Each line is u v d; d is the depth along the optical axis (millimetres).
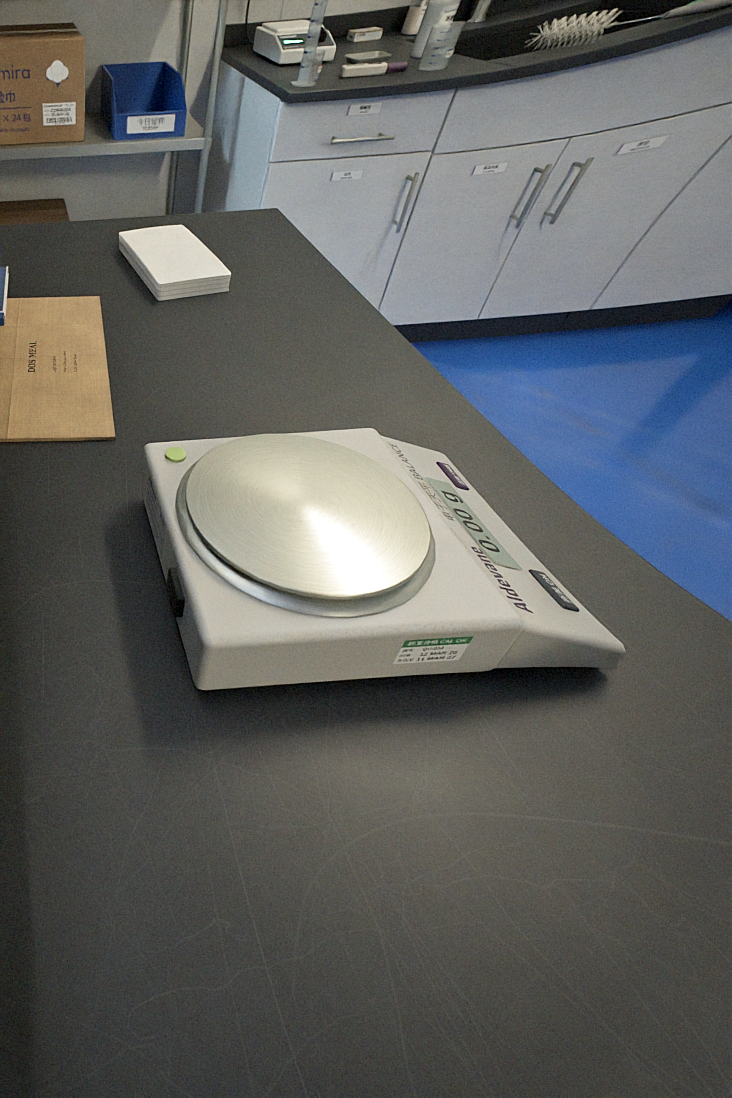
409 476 487
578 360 2223
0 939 328
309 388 684
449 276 2124
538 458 1854
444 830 363
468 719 408
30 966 321
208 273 848
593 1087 311
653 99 1866
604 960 335
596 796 380
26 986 316
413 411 648
